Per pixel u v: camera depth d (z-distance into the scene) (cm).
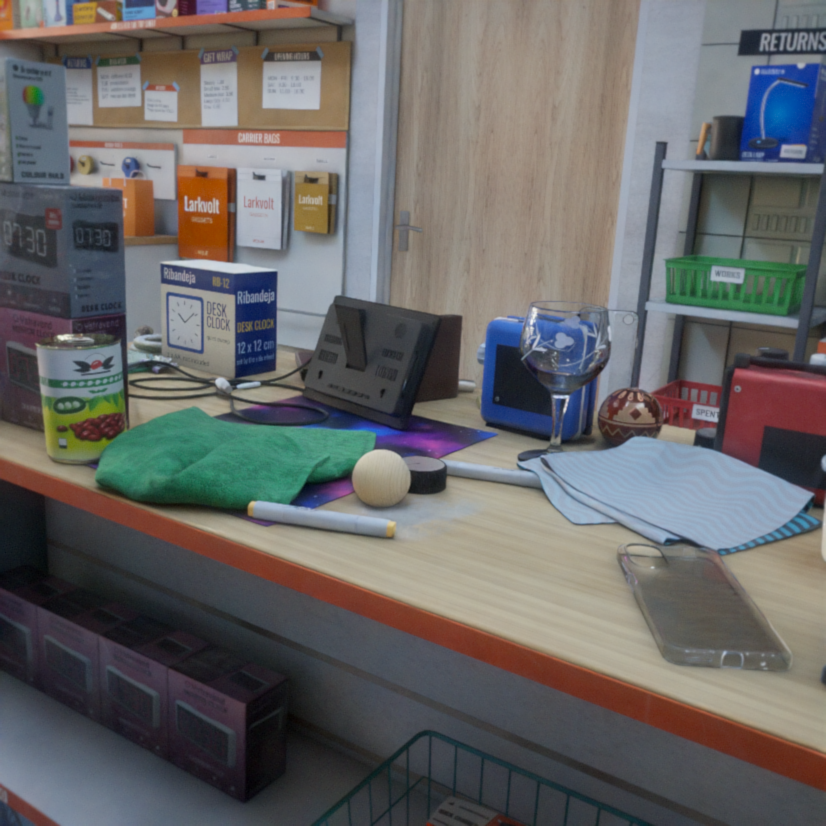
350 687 104.9
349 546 68.3
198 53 377.0
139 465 76.3
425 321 101.2
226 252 378.7
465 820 77.4
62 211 84.8
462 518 75.3
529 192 313.2
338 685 106.0
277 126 360.0
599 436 102.9
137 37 393.8
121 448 80.5
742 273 235.2
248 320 122.2
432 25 322.8
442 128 328.0
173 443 80.0
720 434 85.1
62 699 114.2
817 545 73.4
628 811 86.7
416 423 103.8
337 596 63.3
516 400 100.7
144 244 387.6
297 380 123.2
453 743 92.7
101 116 418.4
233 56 366.3
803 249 258.6
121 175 416.5
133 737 107.2
